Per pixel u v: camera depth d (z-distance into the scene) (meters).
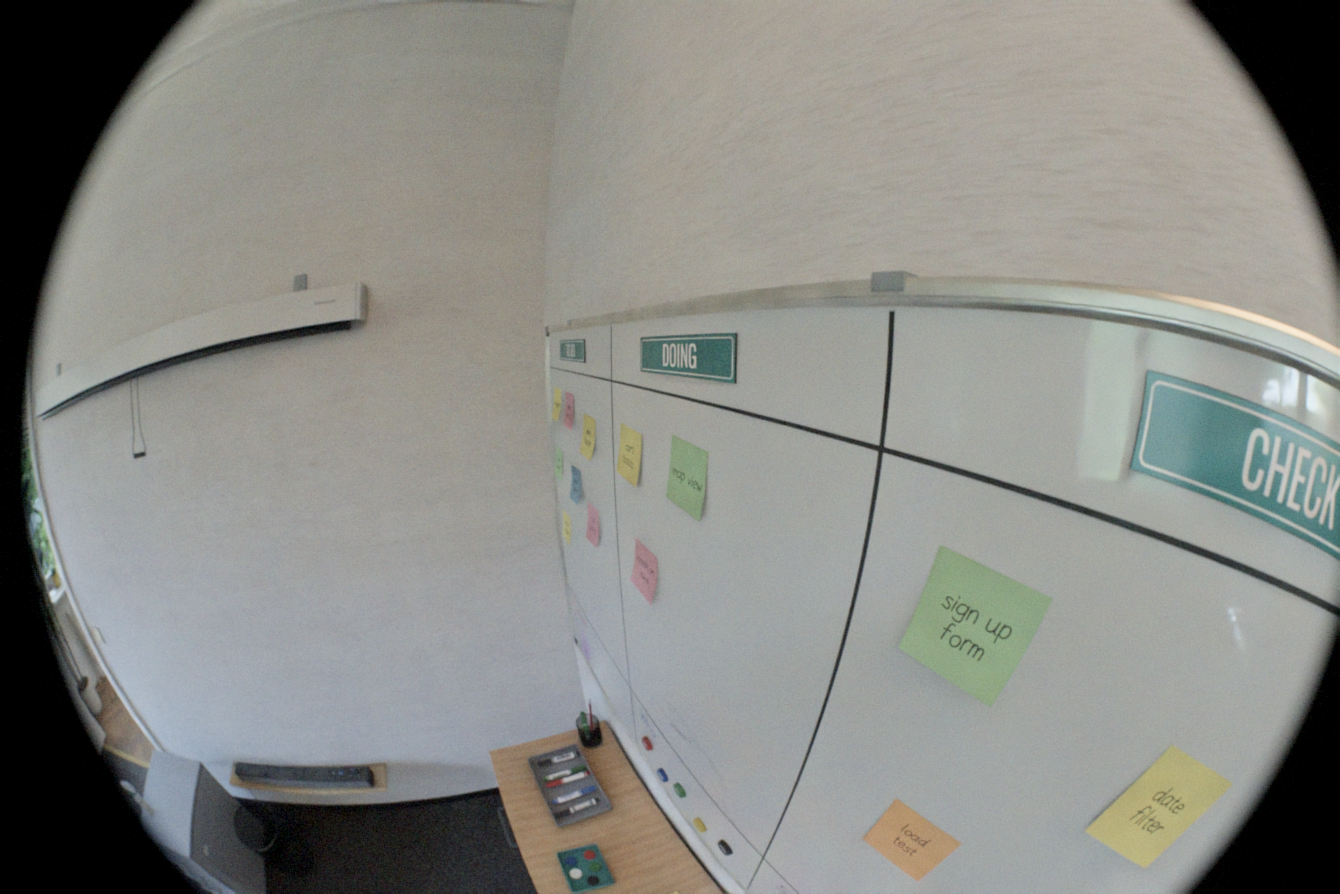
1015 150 0.134
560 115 0.886
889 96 0.186
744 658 0.396
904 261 0.216
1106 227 0.106
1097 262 0.117
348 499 0.893
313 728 0.843
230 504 0.663
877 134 0.205
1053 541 0.147
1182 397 0.083
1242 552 0.052
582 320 0.712
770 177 0.299
